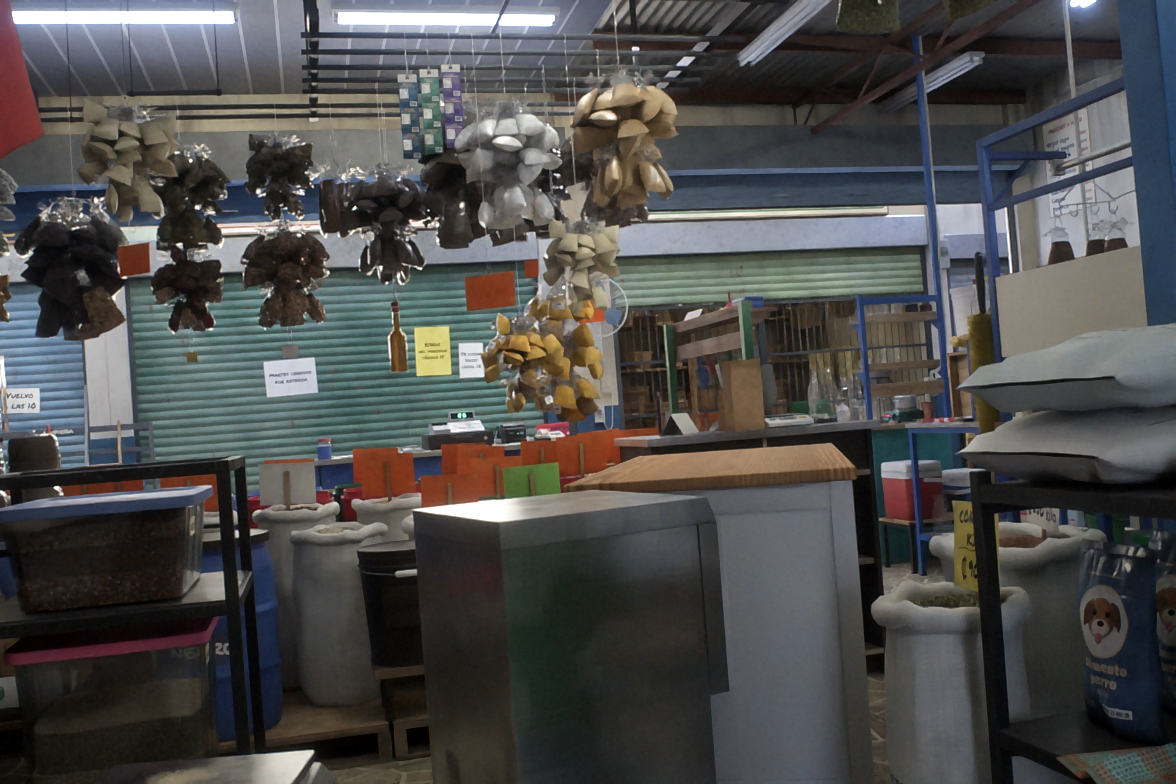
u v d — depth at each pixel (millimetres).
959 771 1785
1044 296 2675
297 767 1633
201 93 4699
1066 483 1597
